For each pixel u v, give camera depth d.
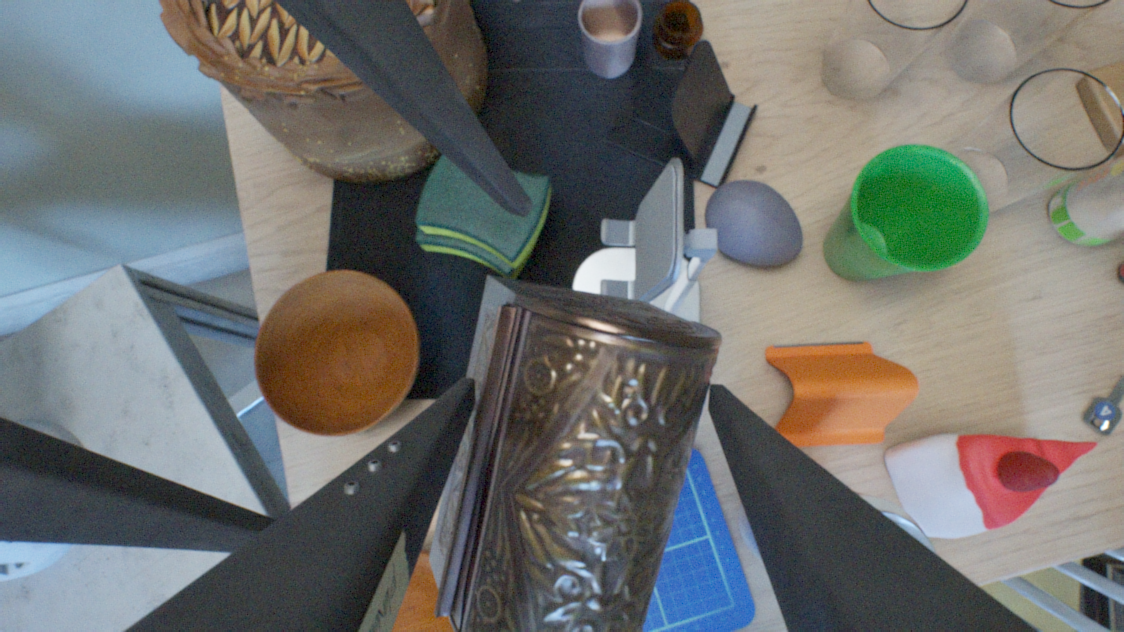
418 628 0.451
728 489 0.467
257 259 0.520
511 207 0.140
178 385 0.623
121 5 0.623
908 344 0.480
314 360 0.484
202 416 0.616
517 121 0.529
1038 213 0.495
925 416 0.470
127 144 0.836
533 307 0.158
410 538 0.116
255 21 0.411
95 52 0.672
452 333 0.497
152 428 0.616
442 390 0.489
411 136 0.475
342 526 0.102
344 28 0.105
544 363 0.155
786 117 0.521
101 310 0.642
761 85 0.527
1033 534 0.450
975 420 0.467
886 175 0.429
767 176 0.512
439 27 0.418
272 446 1.230
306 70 0.387
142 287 0.660
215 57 0.395
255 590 0.086
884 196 0.455
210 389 0.654
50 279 1.156
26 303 1.190
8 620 0.588
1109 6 0.526
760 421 0.149
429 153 0.506
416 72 0.115
